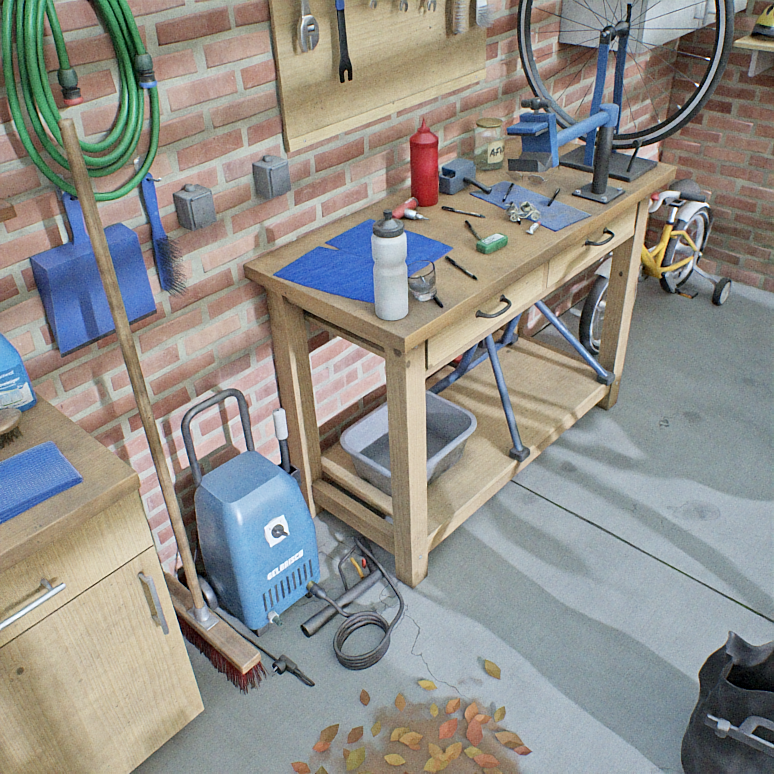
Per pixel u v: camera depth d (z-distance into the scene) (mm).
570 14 2591
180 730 1946
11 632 1370
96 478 1409
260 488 1999
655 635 2111
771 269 3494
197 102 1733
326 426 2520
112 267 1476
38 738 1513
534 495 2557
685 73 3365
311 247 2060
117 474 1415
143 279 1737
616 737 1885
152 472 2048
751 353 3156
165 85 1666
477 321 1974
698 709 1730
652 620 2150
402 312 1739
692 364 3111
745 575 2261
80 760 1624
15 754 1485
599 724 1914
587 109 2977
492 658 2074
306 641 2141
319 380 2408
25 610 1322
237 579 2010
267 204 1990
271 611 2114
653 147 3522
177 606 2111
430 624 2169
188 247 1863
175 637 1700
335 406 2513
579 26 2588
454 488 2369
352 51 1982
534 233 2072
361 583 2248
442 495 2347
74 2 1464
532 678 2022
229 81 1773
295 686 2031
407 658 2085
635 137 2321
